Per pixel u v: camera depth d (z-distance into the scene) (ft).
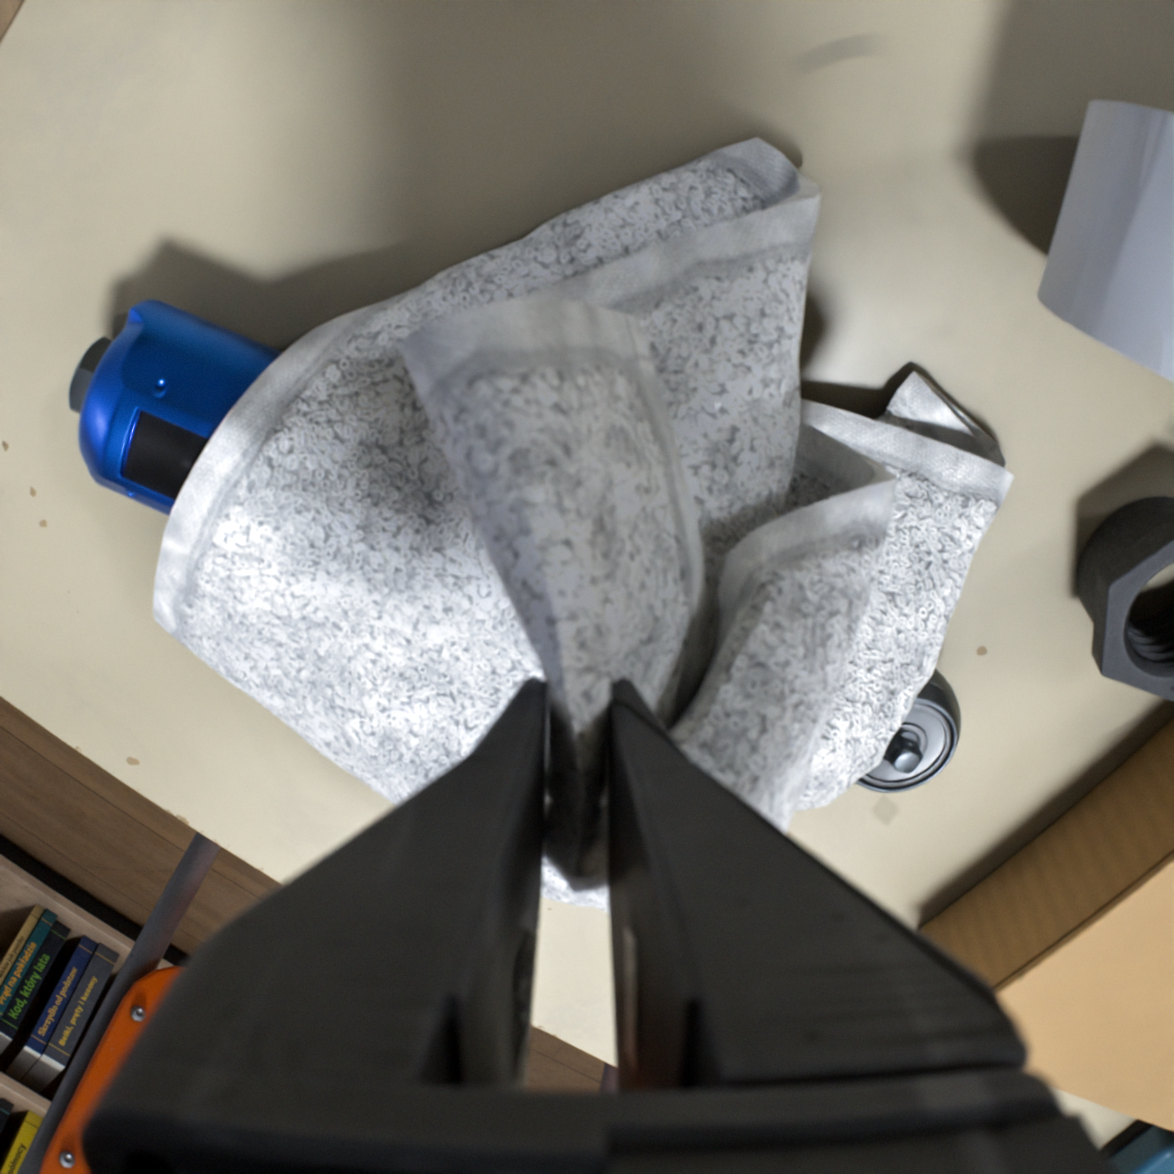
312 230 0.660
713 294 0.528
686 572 0.487
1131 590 0.658
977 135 0.591
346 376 0.594
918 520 0.666
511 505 0.378
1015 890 0.879
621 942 0.337
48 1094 4.434
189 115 0.620
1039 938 0.815
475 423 0.376
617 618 0.410
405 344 0.388
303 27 0.587
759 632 0.451
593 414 0.413
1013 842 0.905
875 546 0.514
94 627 0.852
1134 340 0.422
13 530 0.805
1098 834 0.822
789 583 0.469
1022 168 0.599
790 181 0.594
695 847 0.267
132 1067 0.167
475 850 0.264
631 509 0.432
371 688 0.671
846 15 0.561
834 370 0.686
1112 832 0.808
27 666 0.883
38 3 0.574
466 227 0.654
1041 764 0.853
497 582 0.609
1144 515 0.690
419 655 0.647
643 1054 0.269
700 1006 0.201
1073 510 0.724
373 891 0.240
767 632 0.452
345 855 0.258
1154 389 0.667
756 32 0.572
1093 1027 0.842
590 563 0.388
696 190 0.596
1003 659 0.798
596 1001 1.067
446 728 0.662
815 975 0.205
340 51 0.595
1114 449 0.695
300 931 0.220
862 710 0.648
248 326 0.699
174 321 0.614
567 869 0.392
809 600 0.470
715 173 0.596
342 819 0.946
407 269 0.671
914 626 0.665
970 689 0.816
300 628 0.656
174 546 0.633
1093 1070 0.885
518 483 0.374
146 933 1.794
